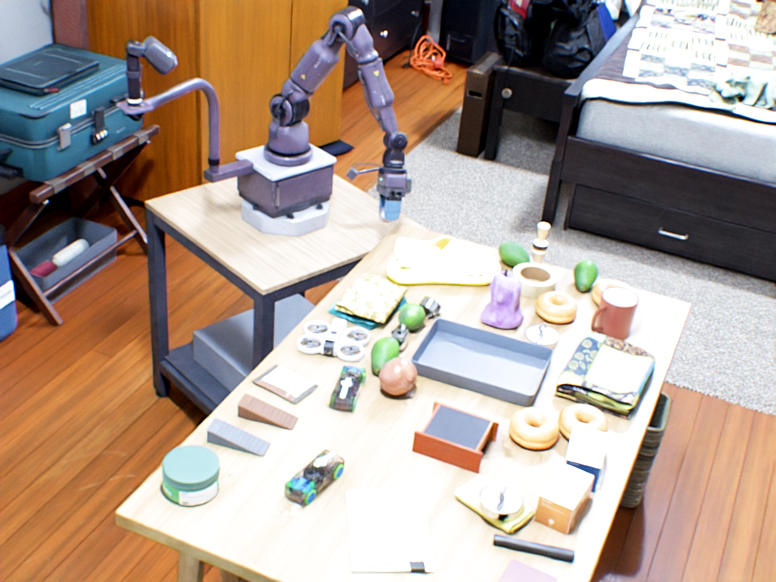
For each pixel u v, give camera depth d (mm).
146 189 4065
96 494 2790
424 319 2231
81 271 3575
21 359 3271
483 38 5689
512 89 4586
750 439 3193
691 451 3123
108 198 4225
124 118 3457
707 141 3890
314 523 1735
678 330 2322
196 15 3595
